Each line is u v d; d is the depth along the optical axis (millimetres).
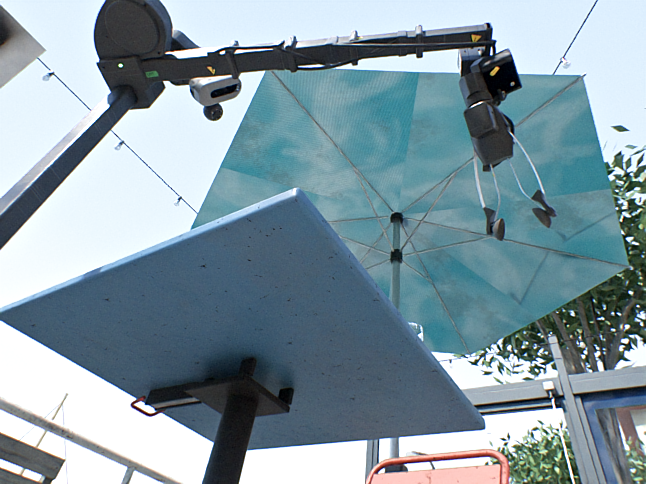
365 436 981
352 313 655
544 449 12903
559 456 11982
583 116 1891
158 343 799
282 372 817
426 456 1350
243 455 735
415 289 3083
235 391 785
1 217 618
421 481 1269
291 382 841
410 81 1875
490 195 2410
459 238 2756
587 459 3348
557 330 8087
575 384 3734
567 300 2726
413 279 3046
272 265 600
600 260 2499
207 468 712
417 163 2346
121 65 883
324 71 1893
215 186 2437
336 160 2390
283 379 836
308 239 554
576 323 7284
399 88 1916
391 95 1957
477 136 731
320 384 831
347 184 2546
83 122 808
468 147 2201
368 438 987
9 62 2105
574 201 2240
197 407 988
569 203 2261
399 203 2702
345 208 2712
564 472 12088
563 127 1962
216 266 617
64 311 762
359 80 1909
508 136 733
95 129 806
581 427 3510
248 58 852
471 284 2920
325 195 2592
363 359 745
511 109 1957
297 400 894
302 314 674
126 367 889
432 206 2438
